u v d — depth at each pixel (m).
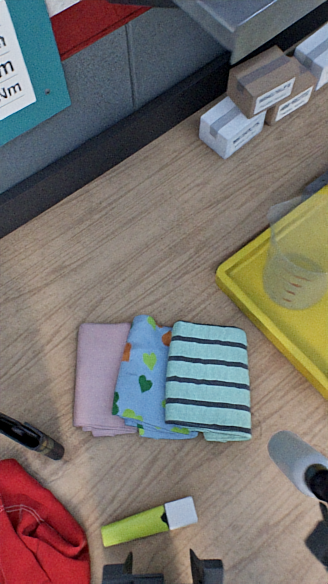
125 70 0.758
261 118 0.867
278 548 0.633
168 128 0.899
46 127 0.734
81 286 0.780
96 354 0.710
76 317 0.759
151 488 0.660
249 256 0.782
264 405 0.703
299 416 0.696
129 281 0.783
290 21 0.474
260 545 0.634
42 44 0.597
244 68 0.827
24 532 0.621
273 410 0.700
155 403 0.681
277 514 0.647
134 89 0.800
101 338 0.721
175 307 0.764
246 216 0.831
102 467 0.671
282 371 0.722
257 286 0.767
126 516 0.647
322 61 0.898
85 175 0.838
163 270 0.791
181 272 0.789
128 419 0.656
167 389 0.680
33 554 0.615
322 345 0.728
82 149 0.801
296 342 0.730
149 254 0.803
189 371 0.688
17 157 0.739
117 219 0.830
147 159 0.880
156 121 0.861
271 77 0.819
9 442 0.685
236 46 0.445
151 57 0.775
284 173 0.865
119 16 0.682
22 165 0.758
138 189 0.855
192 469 0.669
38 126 0.723
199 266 0.793
